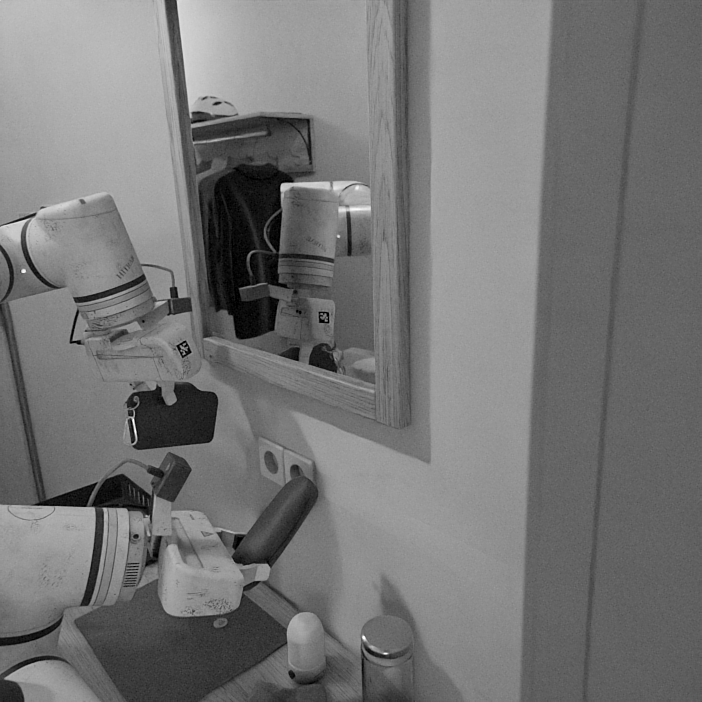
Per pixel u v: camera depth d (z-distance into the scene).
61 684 0.551
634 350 0.185
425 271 0.670
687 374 0.176
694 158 0.163
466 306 0.638
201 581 0.614
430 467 0.729
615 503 0.201
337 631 0.959
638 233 0.177
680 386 0.178
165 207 1.088
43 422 2.043
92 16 1.137
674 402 0.180
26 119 1.524
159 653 0.924
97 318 0.816
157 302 0.927
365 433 0.806
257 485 1.054
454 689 0.781
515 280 0.588
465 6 0.568
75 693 0.544
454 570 0.735
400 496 0.780
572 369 0.202
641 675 0.207
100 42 1.136
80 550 0.609
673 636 0.196
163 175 1.068
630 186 0.176
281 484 0.976
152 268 1.181
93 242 0.783
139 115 1.086
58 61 1.299
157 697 0.848
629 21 0.168
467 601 0.730
